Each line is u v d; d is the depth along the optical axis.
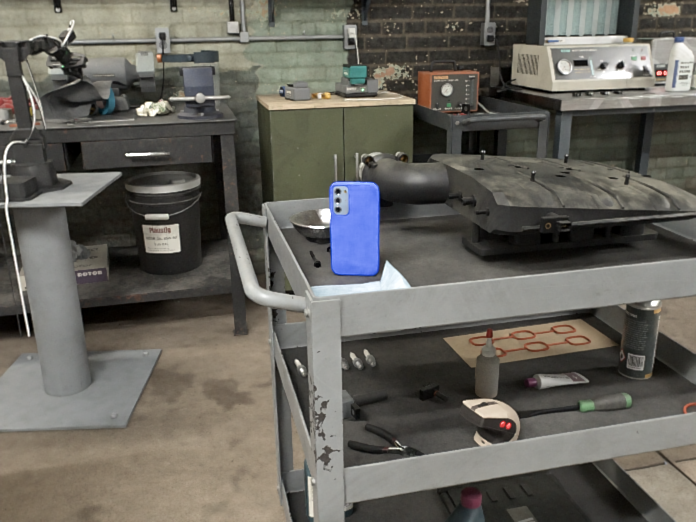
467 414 1.148
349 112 2.888
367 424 1.225
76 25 2.980
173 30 3.076
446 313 0.987
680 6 3.613
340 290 1.110
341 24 3.234
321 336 0.947
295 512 1.602
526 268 1.199
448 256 1.267
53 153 2.451
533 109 2.916
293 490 1.674
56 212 2.198
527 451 1.102
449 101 3.176
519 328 1.626
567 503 1.591
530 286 1.006
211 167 3.300
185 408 2.303
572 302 1.033
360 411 1.291
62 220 2.227
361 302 0.950
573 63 3.066
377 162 1.352
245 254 1.112
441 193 1.267
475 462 1.084
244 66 3.193
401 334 1.607
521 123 2.791
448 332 1.613
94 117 2.662
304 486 1.679
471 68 3.450
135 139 2.504
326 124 2.881
